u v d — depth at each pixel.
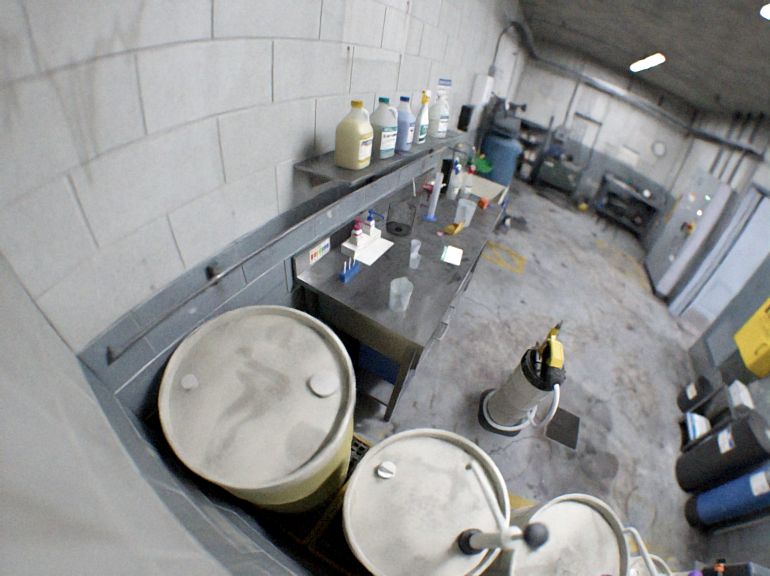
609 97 3.866
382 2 0.863
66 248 0.405
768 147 1.304
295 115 0.861
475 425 1.759
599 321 2.655
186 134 0.574
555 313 2.659
